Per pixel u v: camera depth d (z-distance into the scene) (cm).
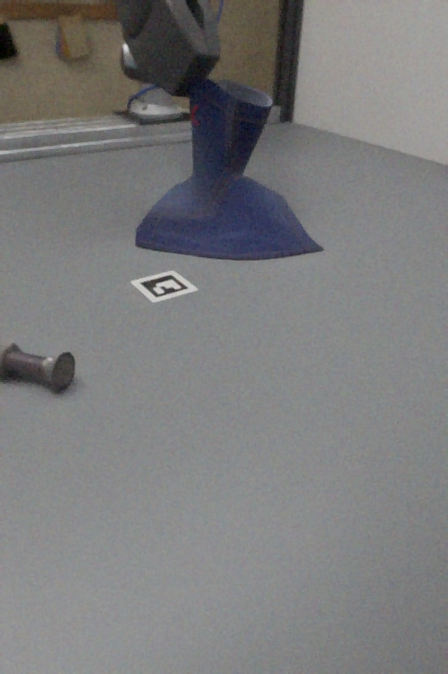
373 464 30.0
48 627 21.4
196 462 29.7
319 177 82.1
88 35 197.2
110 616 21.9
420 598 23.1
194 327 42.2
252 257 53.9
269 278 50.4
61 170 80.7
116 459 29.7
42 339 40.0
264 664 20.5
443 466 30.0
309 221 64.6
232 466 29.5
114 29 201.5
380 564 24.5
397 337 42.0
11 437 30.8
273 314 44.5
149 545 25.0
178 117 98.0
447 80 87.6
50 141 86.6
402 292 48.9
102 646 20.9
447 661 20.7
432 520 26.8
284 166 87.2
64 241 56.5
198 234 58.8
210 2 218.0
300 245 56.7
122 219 62.9
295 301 46.6
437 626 22.0
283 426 32.5
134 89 217.6
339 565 24.4
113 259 52.9
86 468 29.0
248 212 57.0
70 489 27.7
